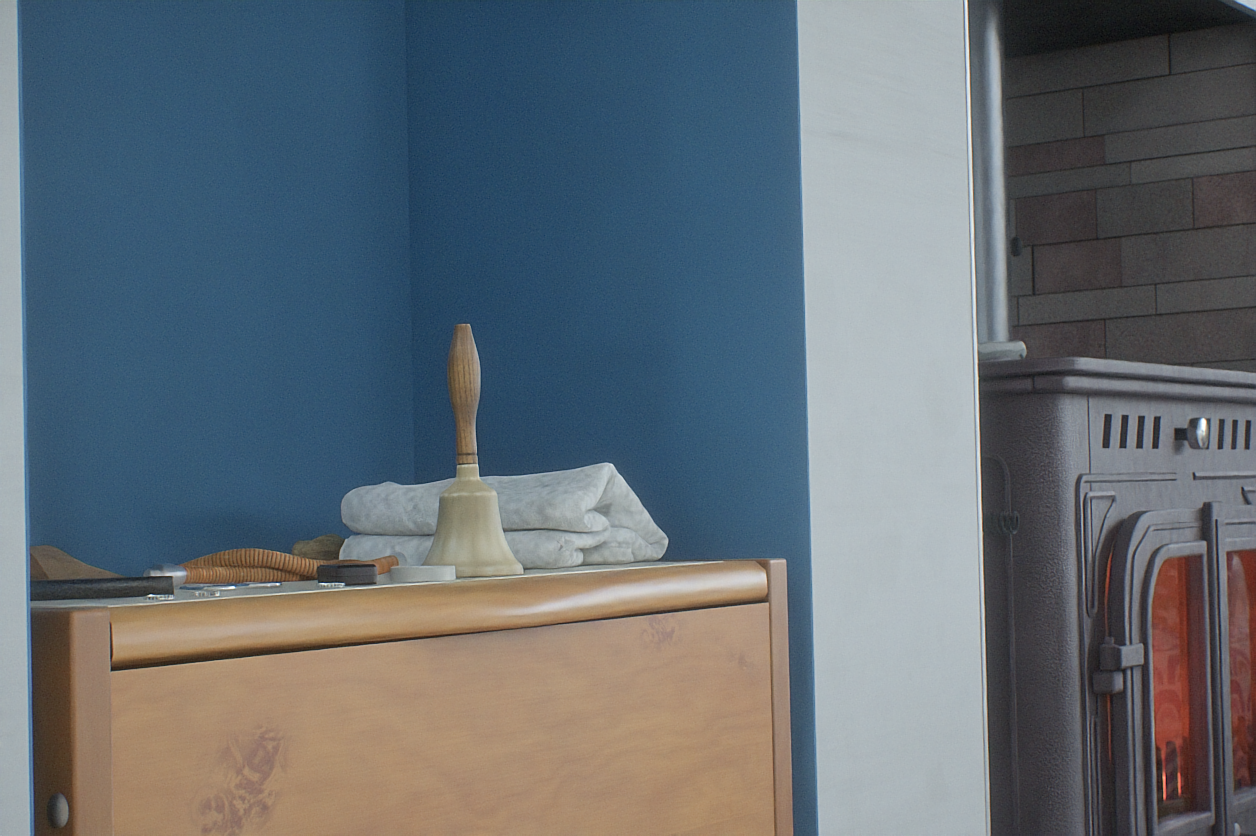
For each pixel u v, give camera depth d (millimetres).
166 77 1961
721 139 2015
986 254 2770
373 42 2193
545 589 1616
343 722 1451
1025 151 3255
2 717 1220
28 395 1821
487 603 1553
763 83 1989
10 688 1225
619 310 2078
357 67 2172
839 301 2017
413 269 2225
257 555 1670
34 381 1827
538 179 2135
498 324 2162
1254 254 3052
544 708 1632
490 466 2166
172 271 1959
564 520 1804
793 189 1970
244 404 2027
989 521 2362
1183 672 2951
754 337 1992
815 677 1957
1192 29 3106
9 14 1241
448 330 2198
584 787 1669
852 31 2055
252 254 2043
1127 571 2433
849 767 2002
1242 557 2870
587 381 2099
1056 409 2376
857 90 2060
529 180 2141
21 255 1243
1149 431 2576
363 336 2166
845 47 2043
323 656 1437
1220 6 2964
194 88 1989
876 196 2083
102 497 1883
